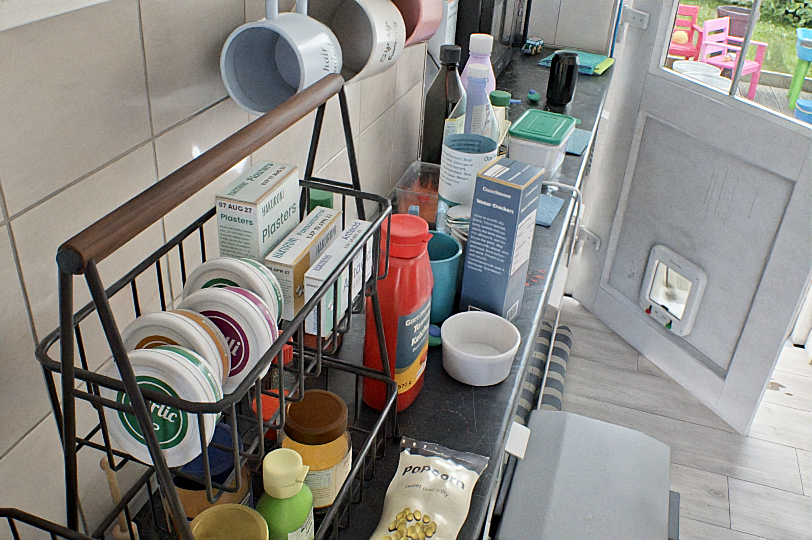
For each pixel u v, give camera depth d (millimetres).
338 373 842
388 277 711
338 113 943
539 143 1303
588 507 1068
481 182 839
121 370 359
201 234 561
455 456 712
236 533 499
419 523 619
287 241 574
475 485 709
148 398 384
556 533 1022
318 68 608
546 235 1168
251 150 463
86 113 494
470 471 694
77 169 497
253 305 473
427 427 775
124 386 366
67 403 387
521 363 880
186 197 402
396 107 1180
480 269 891
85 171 505
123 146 540
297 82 686
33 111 447
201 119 635
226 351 466
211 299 471
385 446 747
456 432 771
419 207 1226
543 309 993
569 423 1220
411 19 941
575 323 2575
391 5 779
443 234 947
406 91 1213
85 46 478
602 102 1801
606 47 2184
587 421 1228
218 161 429
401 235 696
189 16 584
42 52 443
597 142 2430
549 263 1091
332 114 924
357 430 740
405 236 696
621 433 1210
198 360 432
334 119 934
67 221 499
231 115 684
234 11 647
